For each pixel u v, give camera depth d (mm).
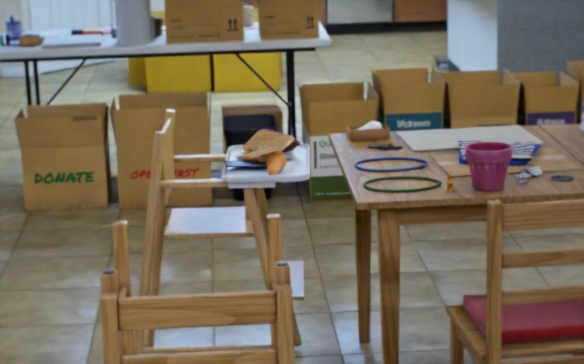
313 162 6953
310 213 6819
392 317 4261
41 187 6989
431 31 12723
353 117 6899
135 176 6977
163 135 4414
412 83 6893
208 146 6961
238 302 2950
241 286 5757
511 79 7151
